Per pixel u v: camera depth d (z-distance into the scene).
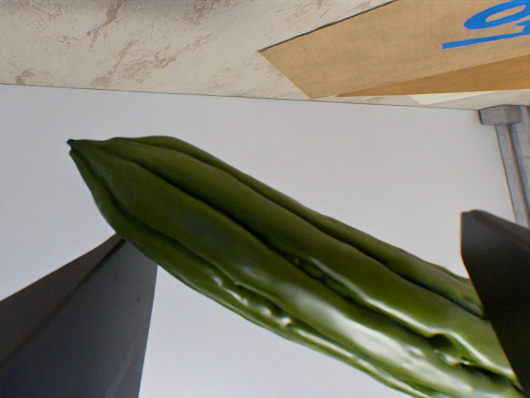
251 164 0.378
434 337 0.058
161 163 0.059
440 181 0.419
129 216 0.061
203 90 0.367
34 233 0.326
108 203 0.062
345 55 0.275
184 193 0.058
